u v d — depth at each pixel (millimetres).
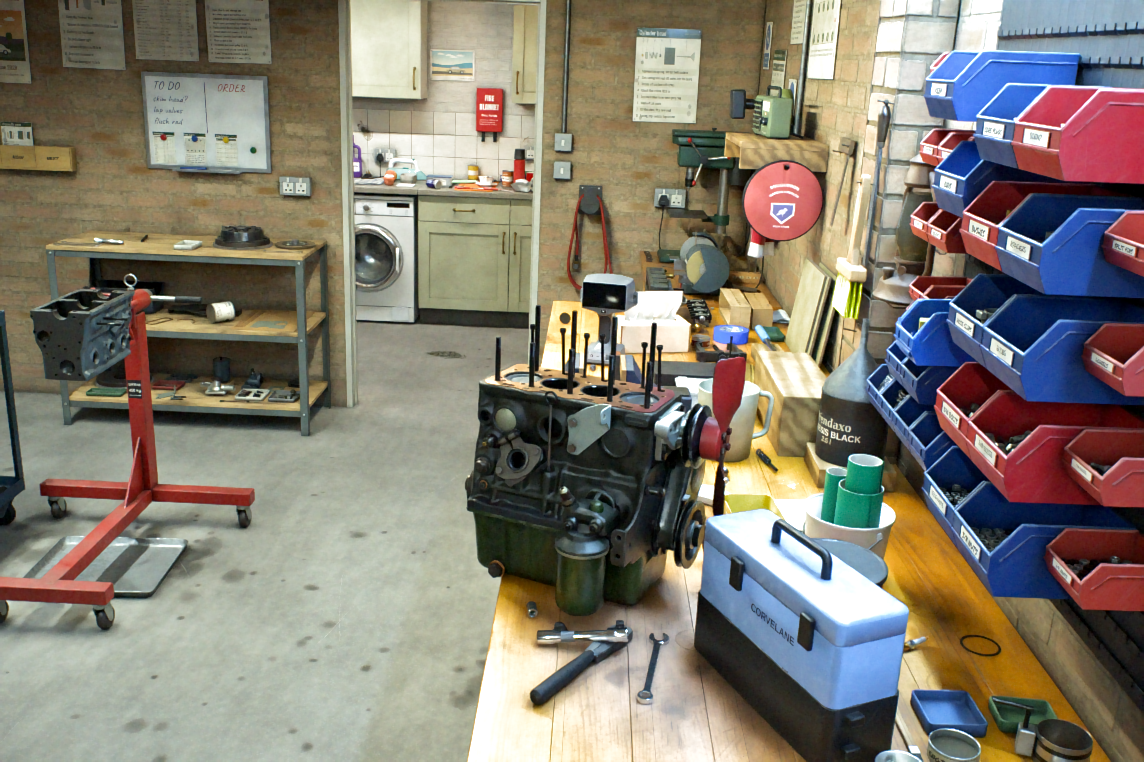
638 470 1715
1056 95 1357
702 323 3688
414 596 3563
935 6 2199
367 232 6861
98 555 3525
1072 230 1266
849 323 2568
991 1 2018
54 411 5168
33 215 5162
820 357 3174
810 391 2504
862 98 2971
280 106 4983
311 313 5196
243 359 5351
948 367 1788
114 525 3640
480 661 3198
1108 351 1302
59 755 2697
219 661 3140
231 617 3384
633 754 1408
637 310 3365
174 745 2756
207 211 5138
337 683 3057
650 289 3568
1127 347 1300
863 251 2462
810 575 1437
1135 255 1185
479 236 6890
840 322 3123
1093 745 1464
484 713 1482
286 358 5343
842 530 1811
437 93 7199
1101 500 1250
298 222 5140
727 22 4828
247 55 4913
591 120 4969
